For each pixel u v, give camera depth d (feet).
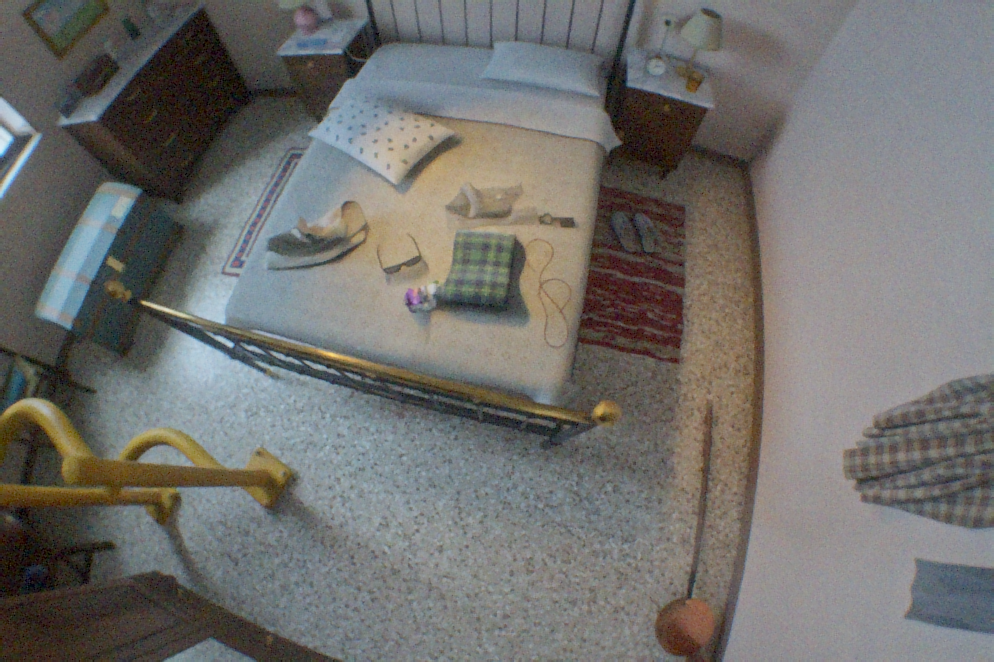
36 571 3.325
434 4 5.806
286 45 5.966
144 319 6.510
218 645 3.645
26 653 1.699
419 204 5.004
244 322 4.721
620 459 5.653
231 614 4.512
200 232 7.137
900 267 3.151
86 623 2.648
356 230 4.775
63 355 6.136
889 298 3.295
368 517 5.415
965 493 1.854
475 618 4.929
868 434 3.080
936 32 2.200
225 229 7.129
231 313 4.582
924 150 2.724
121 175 6.394
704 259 6.749
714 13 4.494
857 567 2.843
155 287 6.741
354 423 5.874
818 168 4.828
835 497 3.532
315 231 4.619
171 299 6.638
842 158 4.237
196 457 4.414
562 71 5.488
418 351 4.385
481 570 5.166
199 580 4.981
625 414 5.872
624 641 4.745
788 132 5.708
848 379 3.808
